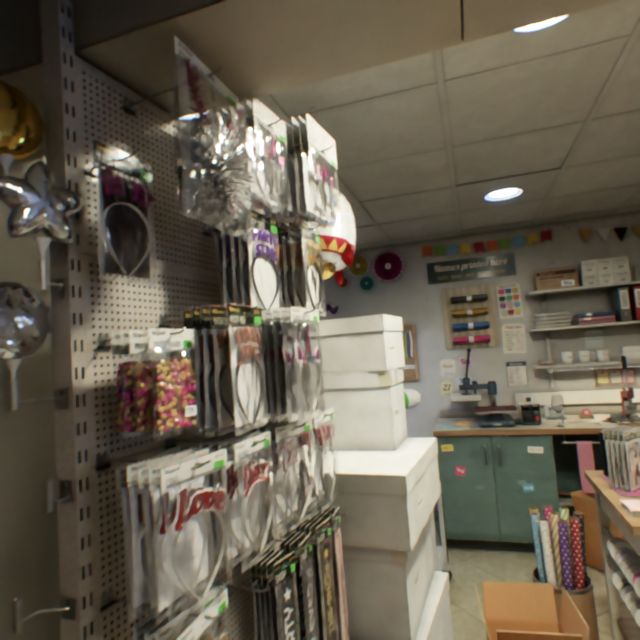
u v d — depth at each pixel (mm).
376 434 1658
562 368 3628
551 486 3259
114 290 935
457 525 3444
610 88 1802
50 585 1099
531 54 1542
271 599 983
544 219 3742
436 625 1516
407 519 1309
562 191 3051
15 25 954
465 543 3485
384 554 1372
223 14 839
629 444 1891
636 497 1814
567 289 3625
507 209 3386
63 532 824
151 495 762
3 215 1072
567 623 1925
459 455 3463
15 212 748
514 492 3332
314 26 887
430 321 4188
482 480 3404
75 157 888
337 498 1394
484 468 3403
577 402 3758
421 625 1452
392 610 1360
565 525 2080
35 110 862
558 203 3322
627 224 3733
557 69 1640
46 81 887
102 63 950
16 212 748
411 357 4219
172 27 862
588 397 3735
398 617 1353
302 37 915
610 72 1686
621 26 1438
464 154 2334
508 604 2074
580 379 3788
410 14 873
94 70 943
